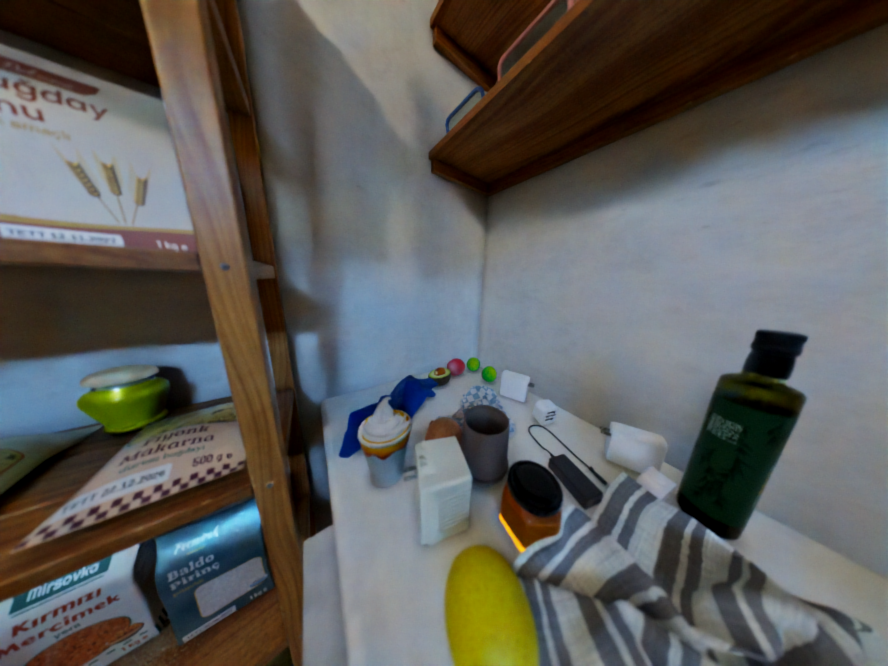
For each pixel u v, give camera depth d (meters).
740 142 0.335
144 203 0.225
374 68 0.497
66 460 0.287
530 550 0.238
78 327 0.332
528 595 0.198
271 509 0.284
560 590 0.210
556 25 0.300
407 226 0.623
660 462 0.340
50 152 0.188
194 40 0.176
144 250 0.183
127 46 0.270
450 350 0.831
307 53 0.424
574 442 0.428
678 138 0.388
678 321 0.411
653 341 0.444
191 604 0.326
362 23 0.467
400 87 0.538
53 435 0.300
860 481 0.285
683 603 0.209
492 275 0.809
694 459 0.286
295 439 0.523
